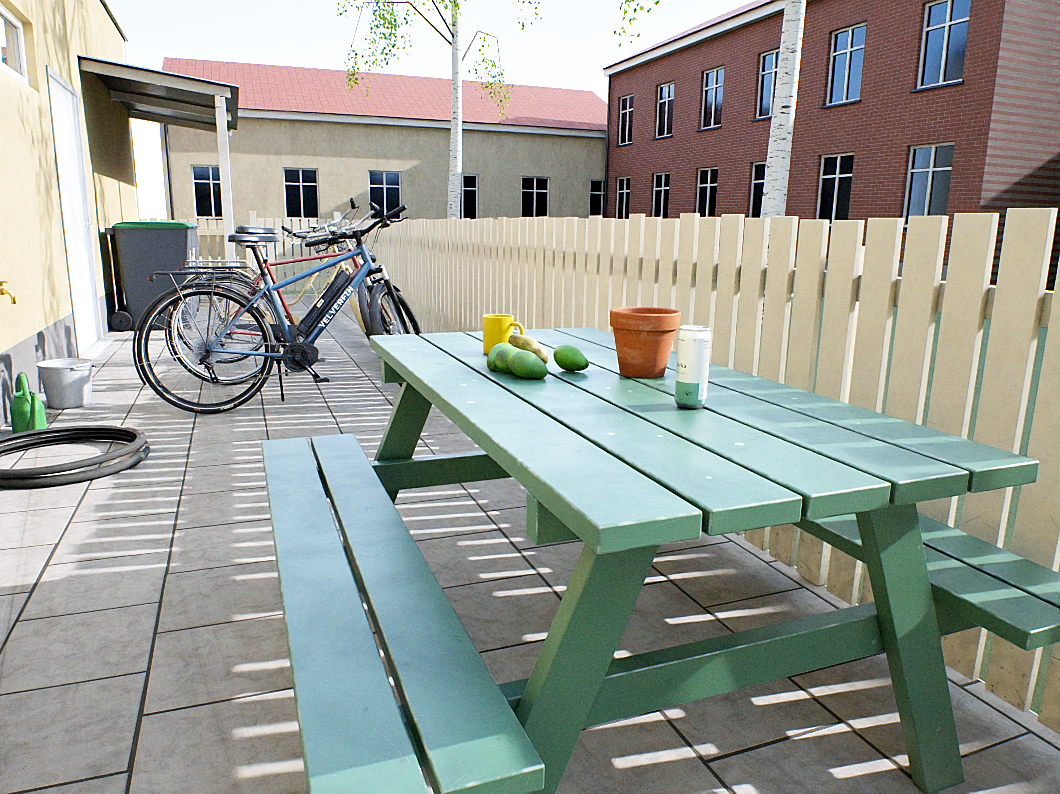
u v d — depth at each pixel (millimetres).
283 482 1789
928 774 1373
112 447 3484
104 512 2705
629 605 1032
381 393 4695
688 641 1921
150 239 7056
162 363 5576
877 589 1241
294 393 4654
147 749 1486
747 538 2417
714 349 2518
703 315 2565
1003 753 1504
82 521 2622
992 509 1598
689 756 1498
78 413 4088
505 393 1453
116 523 2608
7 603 2041
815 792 1401
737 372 1701
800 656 1231
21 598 2071
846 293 1950
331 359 5828
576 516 869
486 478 2169
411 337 2152
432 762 862
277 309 4198
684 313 2674
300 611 1195
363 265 4369
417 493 2955
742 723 1602
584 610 1006
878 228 1836
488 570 2307
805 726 1593
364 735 905
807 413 1332
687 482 960
